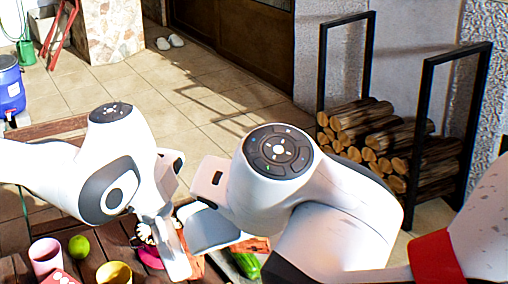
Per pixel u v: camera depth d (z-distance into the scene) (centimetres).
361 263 45.5
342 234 46.7
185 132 298.5
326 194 48.3
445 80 202.8
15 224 243.0
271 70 335.2
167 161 77.1
